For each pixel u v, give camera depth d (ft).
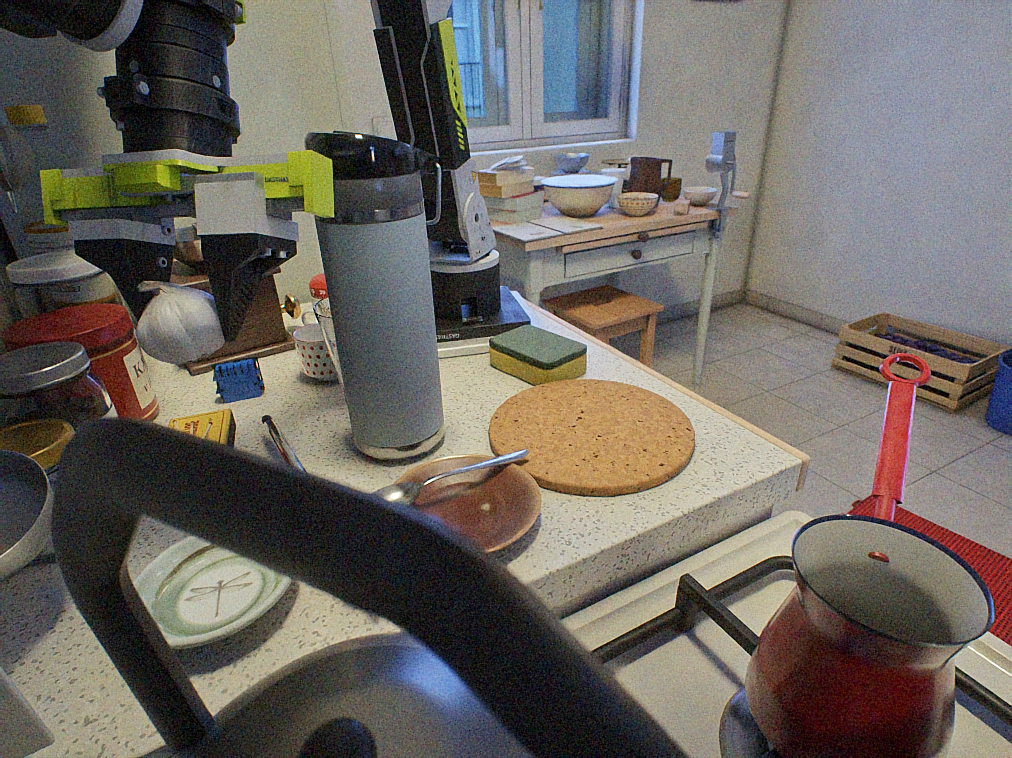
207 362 2.170
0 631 1.128
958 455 6.467
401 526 0.263
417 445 1.567
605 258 6.566
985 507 5.684
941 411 7.314
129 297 1.137
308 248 2.883
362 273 1.330
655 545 1.358
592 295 7.321
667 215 6.790
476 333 2.256
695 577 1.394
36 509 1.156
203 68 1.047
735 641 1.116
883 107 8.165
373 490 1.485
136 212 1.120
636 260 6.794
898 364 7.686
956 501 5.779
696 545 1.456
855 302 9.207
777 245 10.214
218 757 0.482
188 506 0.322
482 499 1.413
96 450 0.356
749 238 10.611
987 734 1.043
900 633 0.953
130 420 0.352
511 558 1.253
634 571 1.370
